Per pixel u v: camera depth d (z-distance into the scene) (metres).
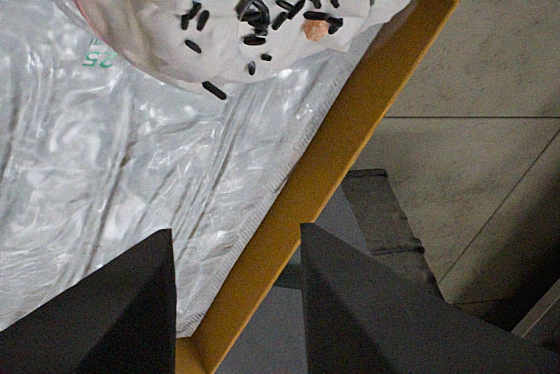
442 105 2.166
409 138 2.215
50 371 0.098
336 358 0.120
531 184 2.516
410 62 0.464
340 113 0.506
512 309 2.999
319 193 0.521
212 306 0.610
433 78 2.089
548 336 2.566
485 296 2.882
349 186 2.212
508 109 2.253
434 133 2.231
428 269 2.150
